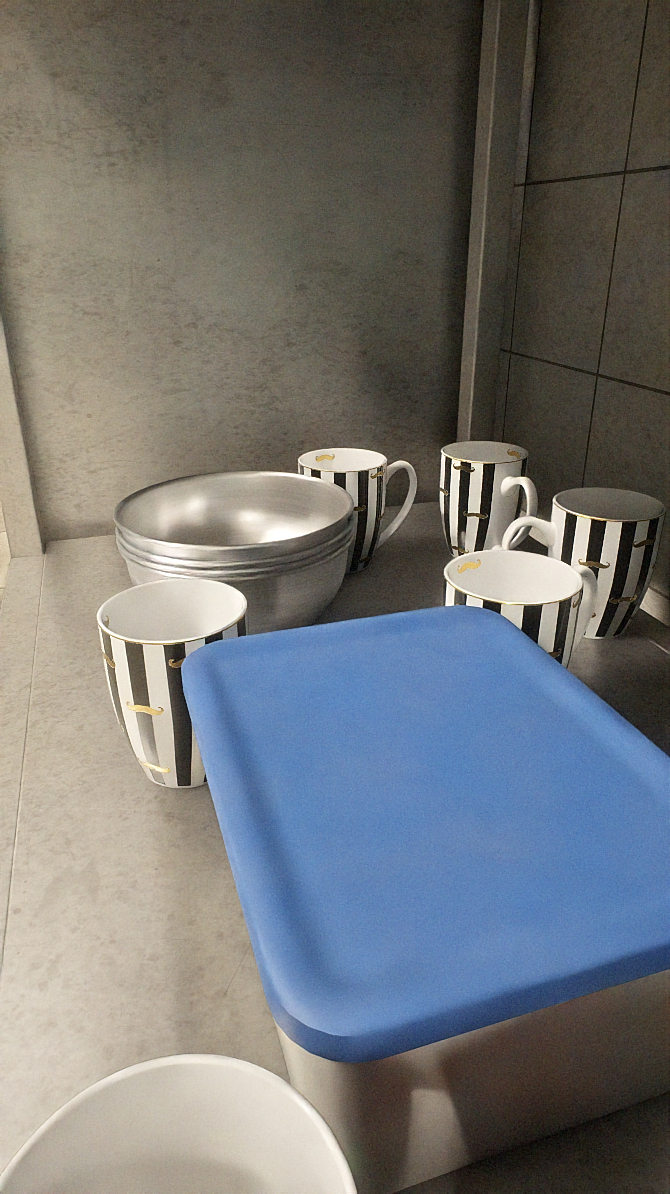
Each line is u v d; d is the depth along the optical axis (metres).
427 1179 0.307
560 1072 0.299
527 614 0.514
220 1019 0.375
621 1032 0.299
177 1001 0.384
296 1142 0.222
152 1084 0.229
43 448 0.953
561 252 0.906
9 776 0.546
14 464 0.881
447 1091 0.280
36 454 0.953
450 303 1.025
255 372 0.989
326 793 0.339
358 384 1.033
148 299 0.919
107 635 0.479
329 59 0.873
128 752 0.570
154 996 0.387
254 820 0.320
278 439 1.033
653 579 0.822
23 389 0.920
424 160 0.944
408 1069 0.265
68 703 0.631
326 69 0.876
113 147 0.848
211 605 0.552
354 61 0.880
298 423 1.032
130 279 0.905
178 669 0.474
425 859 0.303
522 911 0.279
